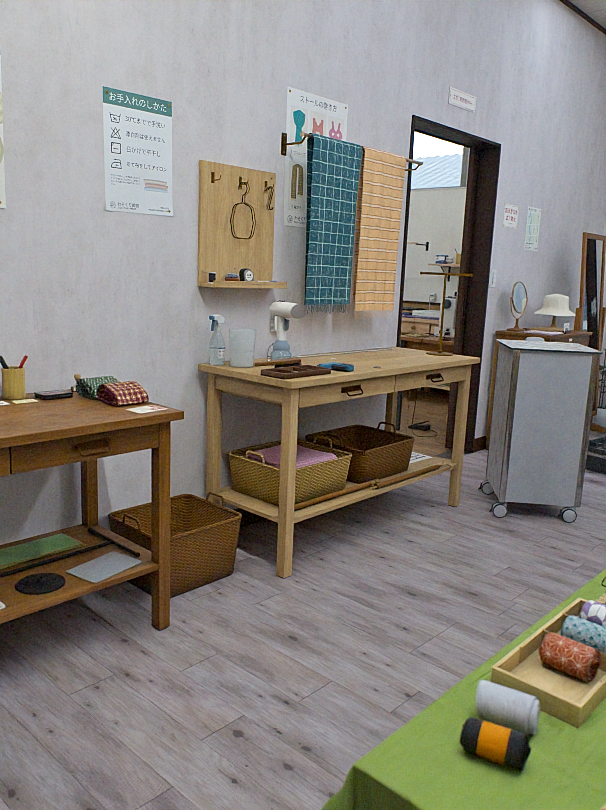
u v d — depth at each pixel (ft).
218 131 9.264
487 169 14.826
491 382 15.874
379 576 9.208
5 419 6.513
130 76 8.203
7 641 7.277
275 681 6.769
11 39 7.161
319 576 9.133
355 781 3.597
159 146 8.629
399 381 10.203
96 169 8.078
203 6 8.781
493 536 10.801
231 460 9.890
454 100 13.135
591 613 4.964
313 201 10.094
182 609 8.107
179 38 8.603
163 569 7.493
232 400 10.232
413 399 22.348
